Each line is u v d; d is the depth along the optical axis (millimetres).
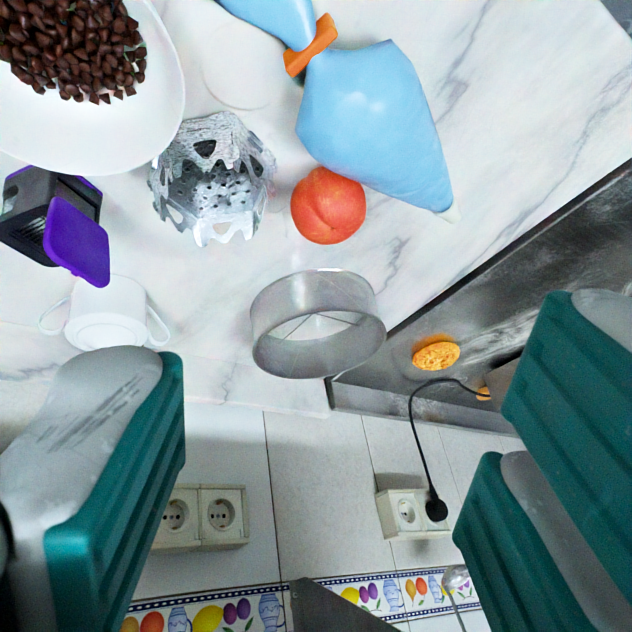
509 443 1383
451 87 500
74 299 632
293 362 838
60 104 431
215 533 711
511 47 477
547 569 57
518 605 61
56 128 431
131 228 587
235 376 882
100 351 60
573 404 52
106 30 392
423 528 962
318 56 410
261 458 866
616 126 581
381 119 413
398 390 1131
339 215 514
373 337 799
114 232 588
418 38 453
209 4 404
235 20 416
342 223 522
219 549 732
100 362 57
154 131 425
